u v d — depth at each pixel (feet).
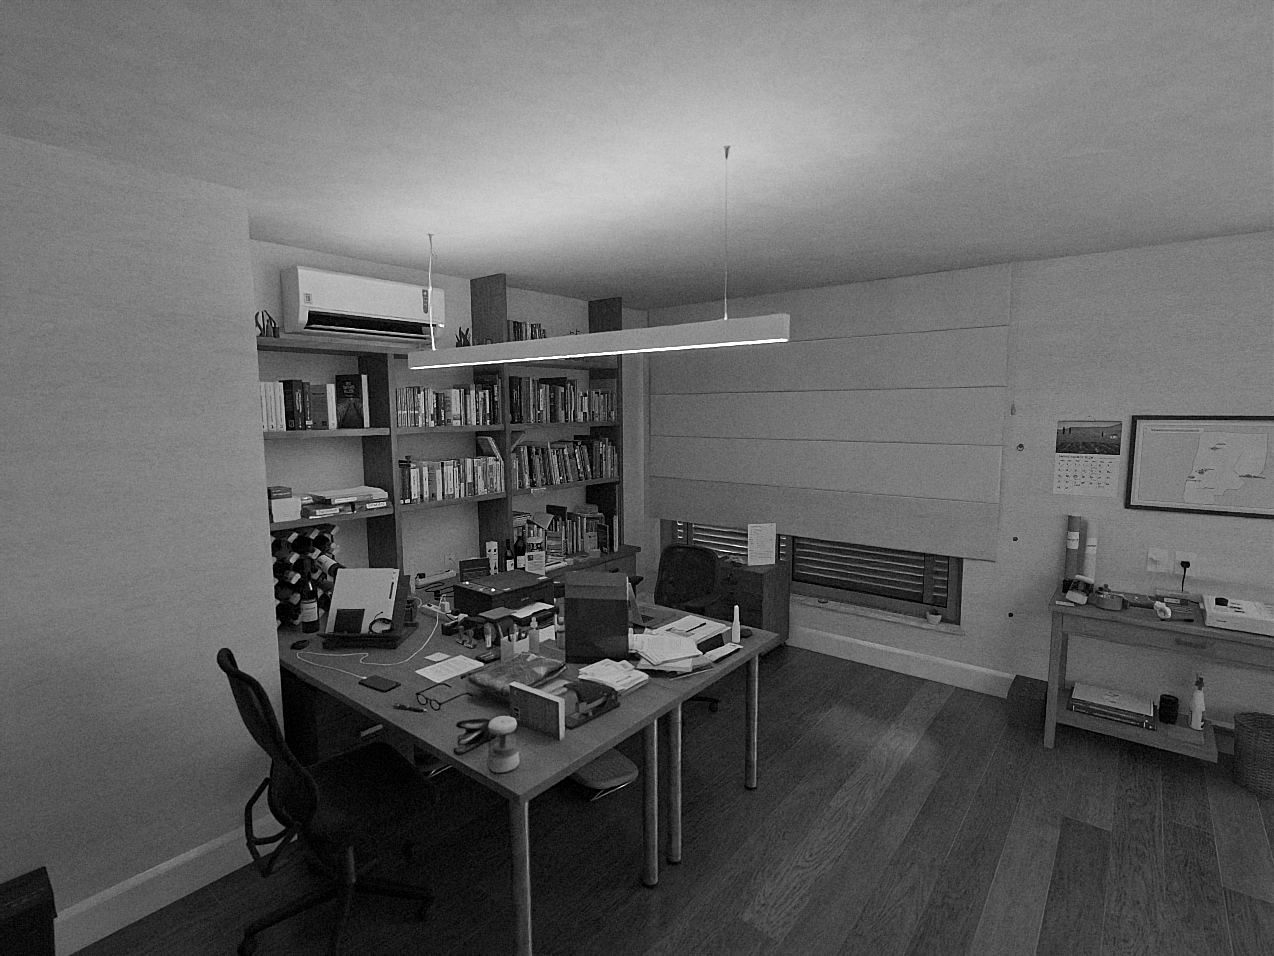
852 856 8.160
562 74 5.020
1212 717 10.617
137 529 7.027
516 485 13.062
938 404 12.776
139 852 7.230
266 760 8.243
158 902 7.363
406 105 5.514
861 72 5.022
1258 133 6.207
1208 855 8.133
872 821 8.845
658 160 6.780
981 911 7.259
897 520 13.487
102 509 6.779
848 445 14.009
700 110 5.645
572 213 8.604
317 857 7.742
